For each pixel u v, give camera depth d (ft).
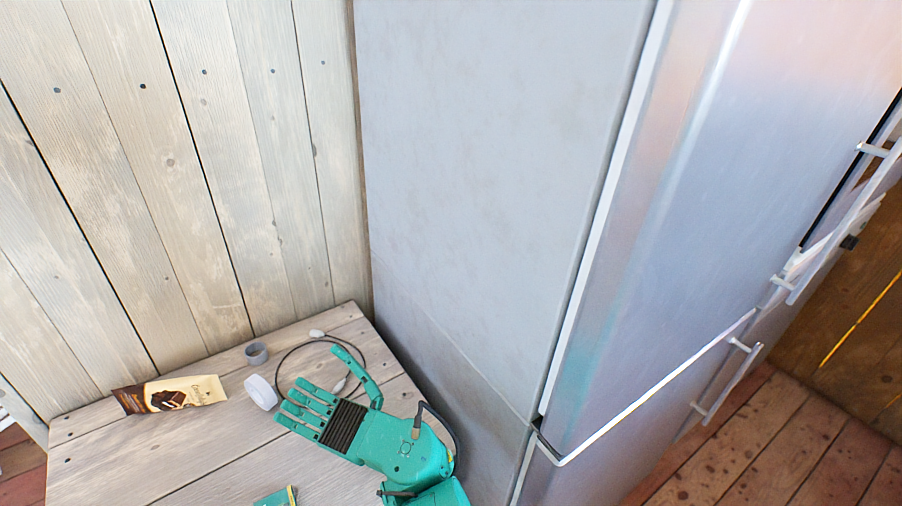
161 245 2.461
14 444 4.289
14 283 2.146
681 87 1.005
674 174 1.097
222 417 2.637
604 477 2.756
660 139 1.085
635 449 2.901
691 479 4.261
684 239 1.358
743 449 4.541
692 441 4.594
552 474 2.006
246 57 2.227
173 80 2.100
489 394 2.293
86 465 2.372
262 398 2.590
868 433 4.751
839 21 1.185
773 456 4.491
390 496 1.815
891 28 1.479
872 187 2.083
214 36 2.105
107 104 2.000
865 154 2.392
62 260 2.214
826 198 2.314
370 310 3.754
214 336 2.973
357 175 2.978
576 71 1.237
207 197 2.473
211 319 2.892
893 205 4.103
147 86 2.052
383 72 2.188
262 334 3.205
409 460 1.814
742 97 1.076
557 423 1.839
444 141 1.915
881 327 4.458
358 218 3.171
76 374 2.556
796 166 1.668
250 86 2.307
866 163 2.463
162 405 2.595
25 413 2.493
